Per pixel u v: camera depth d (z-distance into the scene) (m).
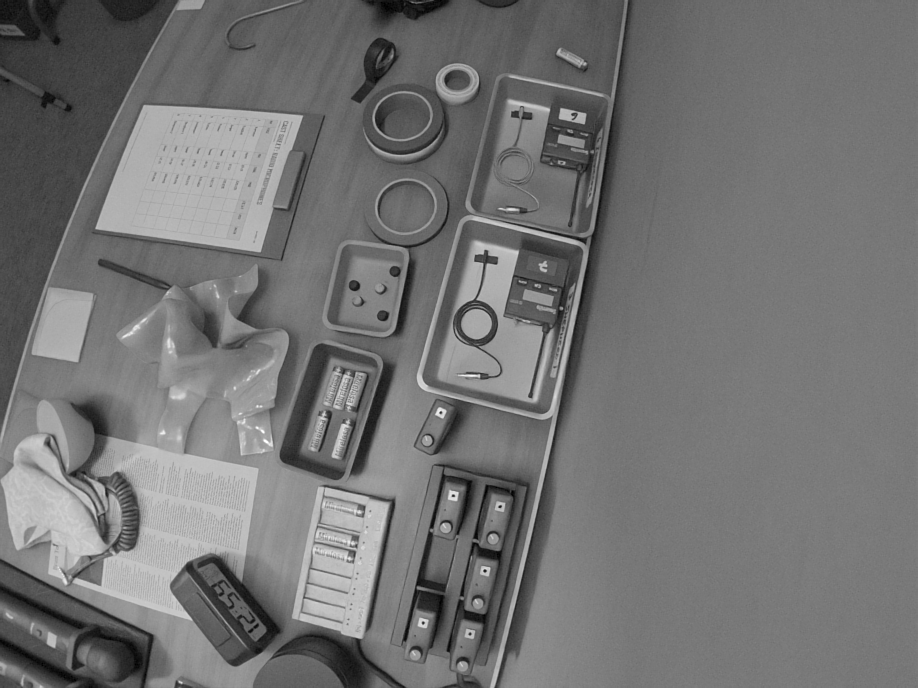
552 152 0.666
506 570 0.553
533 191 0.684
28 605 0.551
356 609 0.562
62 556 0.593
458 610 0.560
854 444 0.130
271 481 0.616
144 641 0.564
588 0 0.755
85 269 0.671
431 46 0.736
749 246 0.227
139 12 1.626
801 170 0.188
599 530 0.364
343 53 0.734
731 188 0.260
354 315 0.652
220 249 0.670
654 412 0.312
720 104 0.295
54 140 1.548
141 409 0.633
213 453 0.622
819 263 0.167
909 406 0.112
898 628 0.095
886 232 0.132
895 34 0.132
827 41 0.174
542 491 0.647
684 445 0.255
